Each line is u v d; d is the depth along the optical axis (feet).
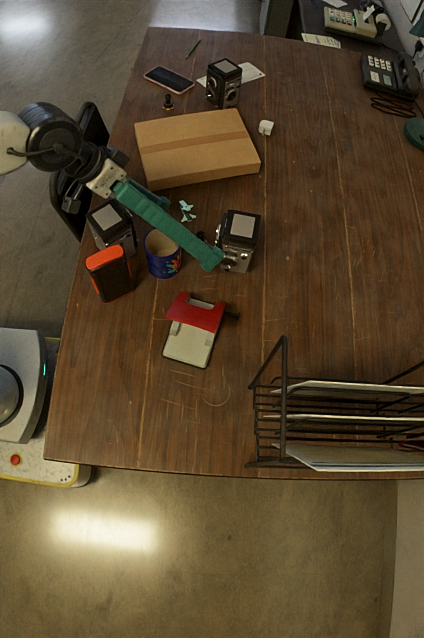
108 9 8.223
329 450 2.093
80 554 4.669
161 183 3.254
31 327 5.516
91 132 3.519
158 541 4.816
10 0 8.417
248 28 8.205
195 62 3.957
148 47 4.013
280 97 3.855
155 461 2.679
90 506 4.872
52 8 8.217
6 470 4.046
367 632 4.595
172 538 4.843
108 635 4.368
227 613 4.592
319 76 4.054
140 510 4.917
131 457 2.673
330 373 2.965
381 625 4.550
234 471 2.702
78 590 4.519
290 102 3.842
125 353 2.887
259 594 4.698
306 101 3.873
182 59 3.963
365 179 3.582
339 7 4.983
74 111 6.871
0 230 5.956
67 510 4.826
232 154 3.326
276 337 3.015
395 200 3.539
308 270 3.211
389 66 4.060
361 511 5.116
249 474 2.703
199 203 3.325
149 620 4.485
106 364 2.851
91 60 7.429
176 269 3.029
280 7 6.485
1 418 3.603
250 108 3.756
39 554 4.609
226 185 3.407
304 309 3.103
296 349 3.000
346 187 3.524
